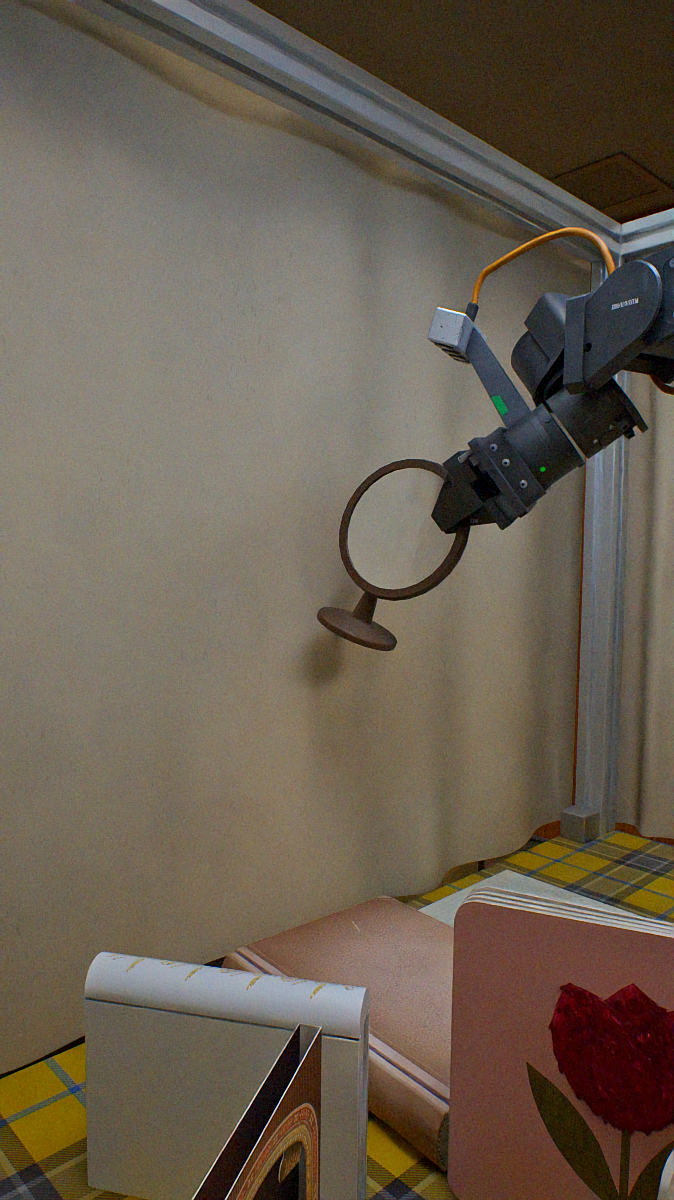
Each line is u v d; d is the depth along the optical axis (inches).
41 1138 19.60
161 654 25.96
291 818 29.25
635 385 41.83
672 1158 9.93
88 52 22.44
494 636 37.50
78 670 23.18
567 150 93.30
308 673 29.29
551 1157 16.90
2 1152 19.11
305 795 29.46
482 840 37.94
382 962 25.34
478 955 17.30
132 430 24.29
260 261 27.53
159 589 25.71
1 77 20.85
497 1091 17.30
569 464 24.19
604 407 23.14
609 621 40.58
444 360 33.64
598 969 16.29
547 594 41.57
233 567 27.84
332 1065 16.55
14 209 21.26
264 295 27.68
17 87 21.15
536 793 41.93
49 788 22.68
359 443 30.81
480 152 31.37
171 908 27.03
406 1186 18.25
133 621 24.69
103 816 24.01
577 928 16.42
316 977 24.40
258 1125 11.96
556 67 77.24
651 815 41.26
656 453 40.54
